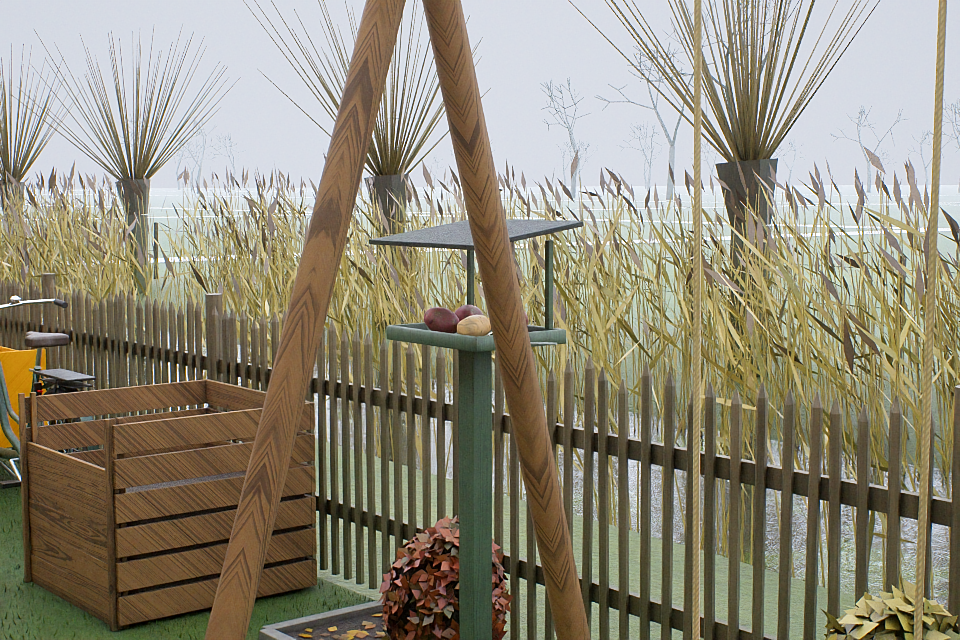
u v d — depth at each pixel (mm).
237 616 2627
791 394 3703
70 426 5586
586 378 4295
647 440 4121
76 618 5048
